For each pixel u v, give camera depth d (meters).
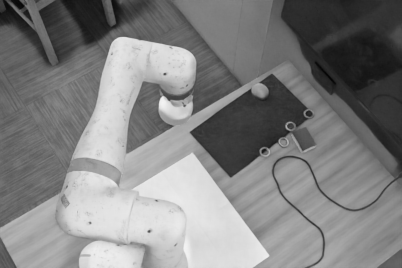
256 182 2.022
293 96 2.185
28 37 3.178
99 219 1.270
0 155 2.845
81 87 3.040
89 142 1.353
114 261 1.624
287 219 1.962
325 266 1.891
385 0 1.518
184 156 2.059
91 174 1.310
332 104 2.160
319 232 1.944
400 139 1.781
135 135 2.919
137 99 3.017
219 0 2.778
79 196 1.284
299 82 2.220
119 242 1.297
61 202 1.296
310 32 1.909
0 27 3.204
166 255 1.362
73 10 3.274
